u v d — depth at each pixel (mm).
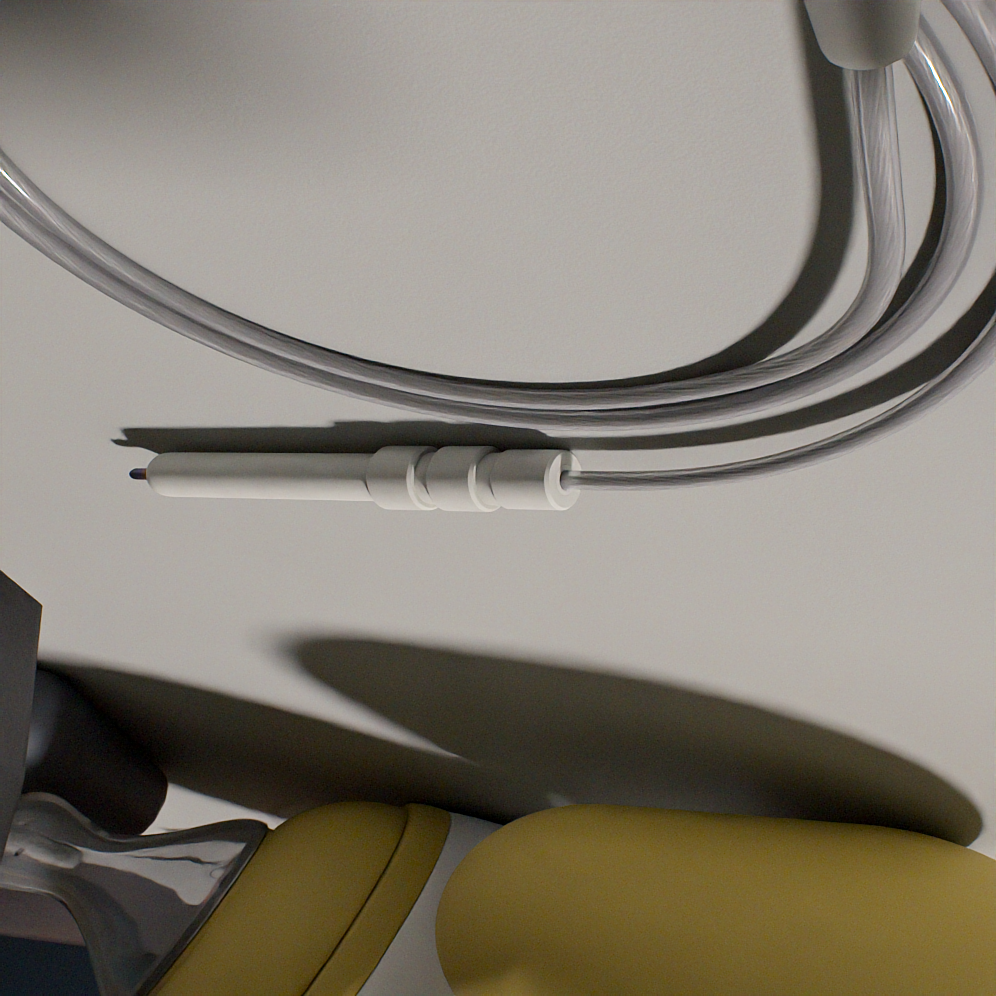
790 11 99
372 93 116
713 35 103
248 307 148
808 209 116
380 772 281
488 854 217
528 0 104
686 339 134
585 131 114
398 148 121
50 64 122
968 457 140
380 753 270
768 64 104
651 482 150
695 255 124
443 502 159
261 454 171
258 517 192
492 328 140
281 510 188
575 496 158
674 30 103
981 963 198
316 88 117
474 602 199
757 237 120
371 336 147
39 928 1288
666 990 198
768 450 148
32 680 104
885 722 201
